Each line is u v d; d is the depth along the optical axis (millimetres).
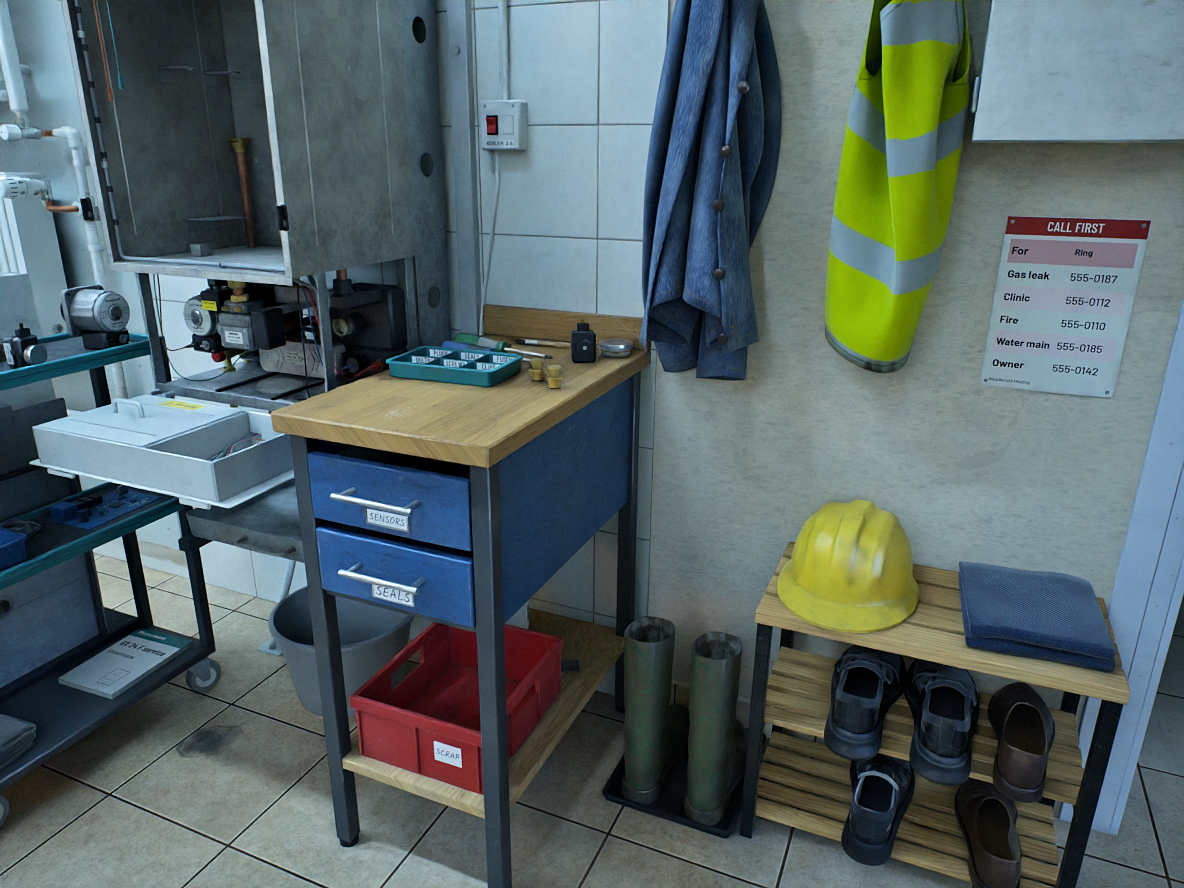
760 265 1456
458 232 1651
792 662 1587
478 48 1542
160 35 1483
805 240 1413
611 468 1537
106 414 1425
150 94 1481
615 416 1518
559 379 1299
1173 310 1230
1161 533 1315
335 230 1369
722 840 1477
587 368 1439
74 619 1792
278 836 1482
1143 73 1052
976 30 1226
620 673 1783
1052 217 1254
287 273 1297
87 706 1641
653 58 1419
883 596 1307
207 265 1391
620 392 1525
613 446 1531
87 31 1362
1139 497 1312
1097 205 1230
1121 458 1317
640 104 1451
